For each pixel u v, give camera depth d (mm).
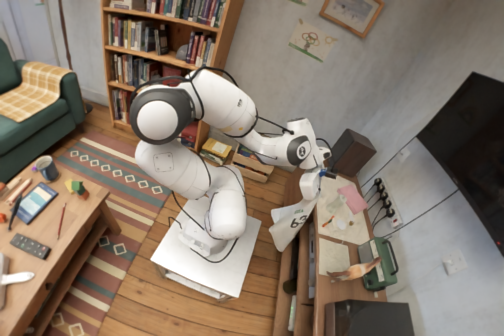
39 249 421
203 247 714
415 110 911
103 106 1663
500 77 415
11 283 322
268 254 1235
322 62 1169
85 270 743
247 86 1404
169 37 1147
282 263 1056
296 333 625
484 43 475
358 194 1099
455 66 643
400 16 813
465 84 524
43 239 460
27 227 451
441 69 736
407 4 747
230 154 1813
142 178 1283
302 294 759
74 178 669
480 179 422
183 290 899
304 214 779
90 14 1013
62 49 1231
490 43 446
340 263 715
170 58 1068
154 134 275
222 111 363
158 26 1087
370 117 1378
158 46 1001
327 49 1096
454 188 577
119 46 1011
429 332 436
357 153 1073
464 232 480
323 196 979
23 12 1056
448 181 614
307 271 851
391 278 576
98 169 1177
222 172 503
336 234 823
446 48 701
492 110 404
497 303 285
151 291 830
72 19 1027
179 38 1150
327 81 1260
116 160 1293
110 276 786
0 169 640
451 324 382
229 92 356
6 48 682
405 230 769
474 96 480
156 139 286
